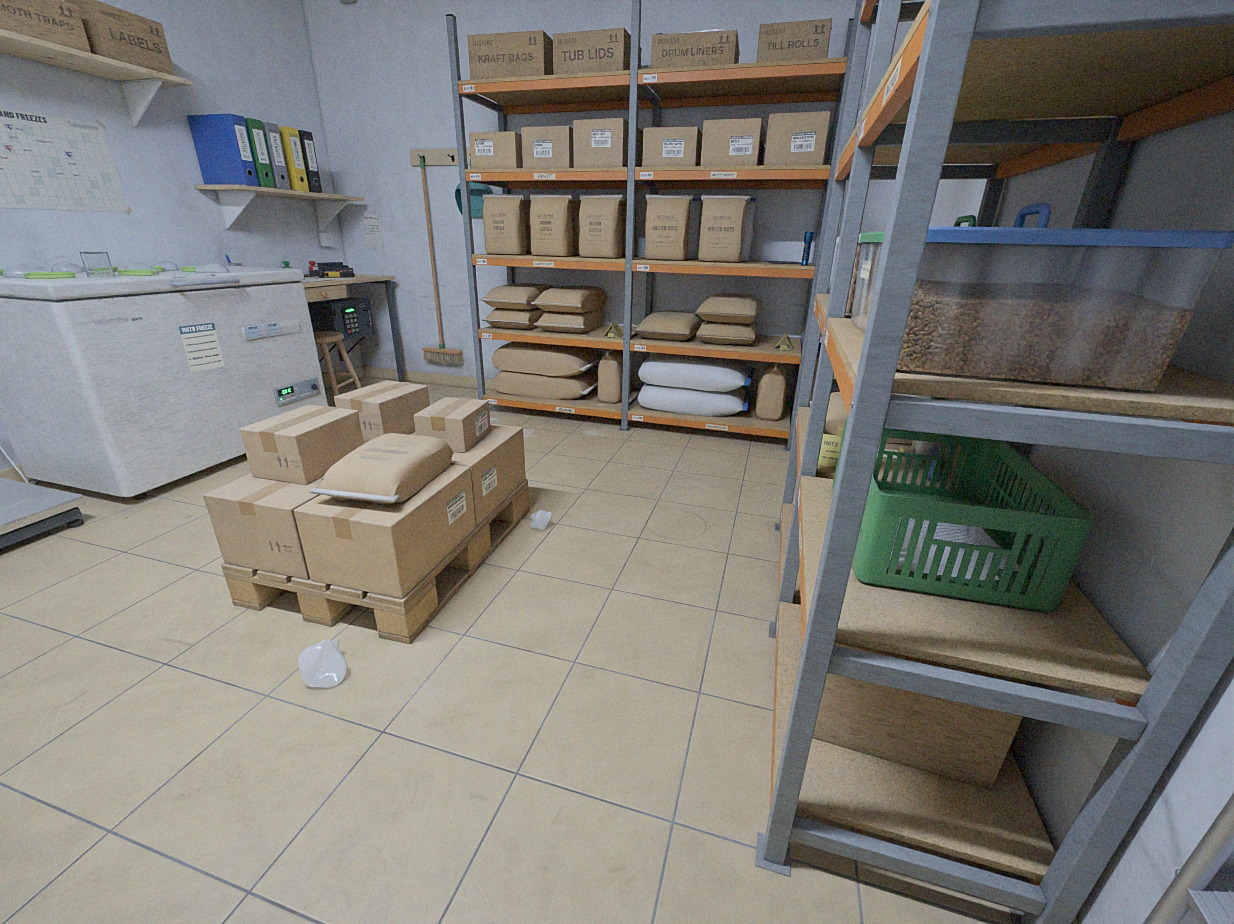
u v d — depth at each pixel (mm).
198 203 2805
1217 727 626
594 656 1410
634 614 1572
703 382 2888
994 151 1279
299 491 1463
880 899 902
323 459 1549
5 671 1318
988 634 784
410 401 1878
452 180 3351
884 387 605
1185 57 632
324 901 881
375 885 904
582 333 3053
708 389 2906
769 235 2951
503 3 2909
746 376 2934
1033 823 907
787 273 2534
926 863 860
